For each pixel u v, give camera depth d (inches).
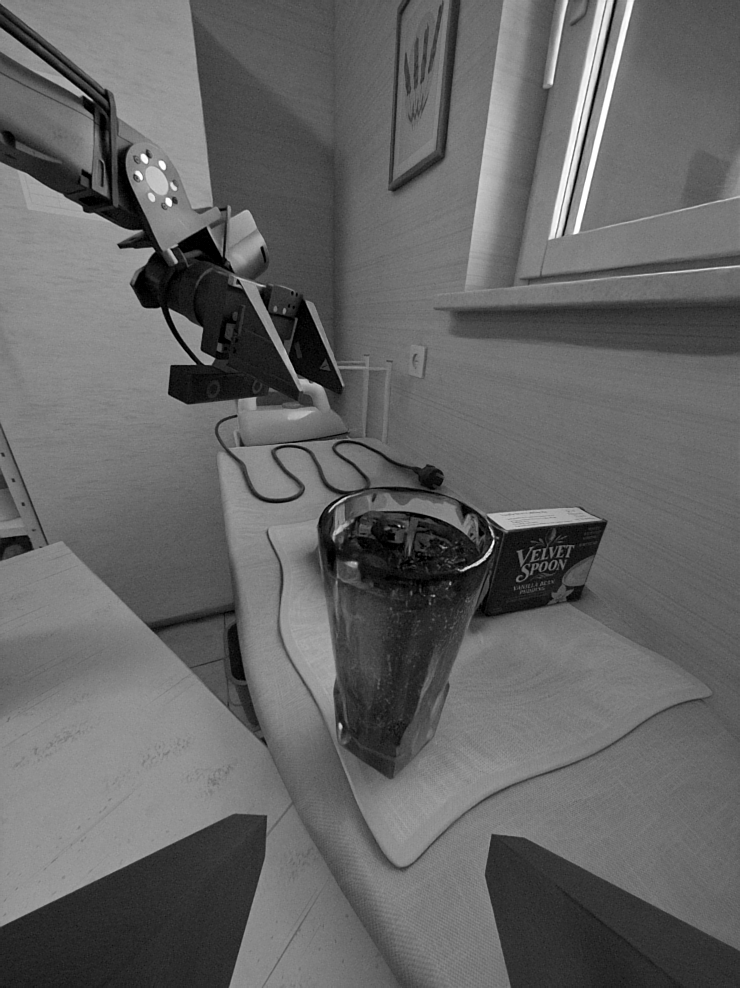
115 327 36.48
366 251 47.01
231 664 39.86
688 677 10.88
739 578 15.62
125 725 10.07
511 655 11.26
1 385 34.85
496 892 2.59
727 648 16.31
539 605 13.30
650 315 17.56
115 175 10.80
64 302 34.25
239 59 45.80
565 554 12.48
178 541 47.99
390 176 37.63
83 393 37.61
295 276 57.95
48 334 34.71
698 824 7.61
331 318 62.68
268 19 45.39
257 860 2.57
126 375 38.45
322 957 6.58
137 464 42.32
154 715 10.36
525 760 8.52
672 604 18.20
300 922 6.95
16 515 42.41
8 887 7.15
